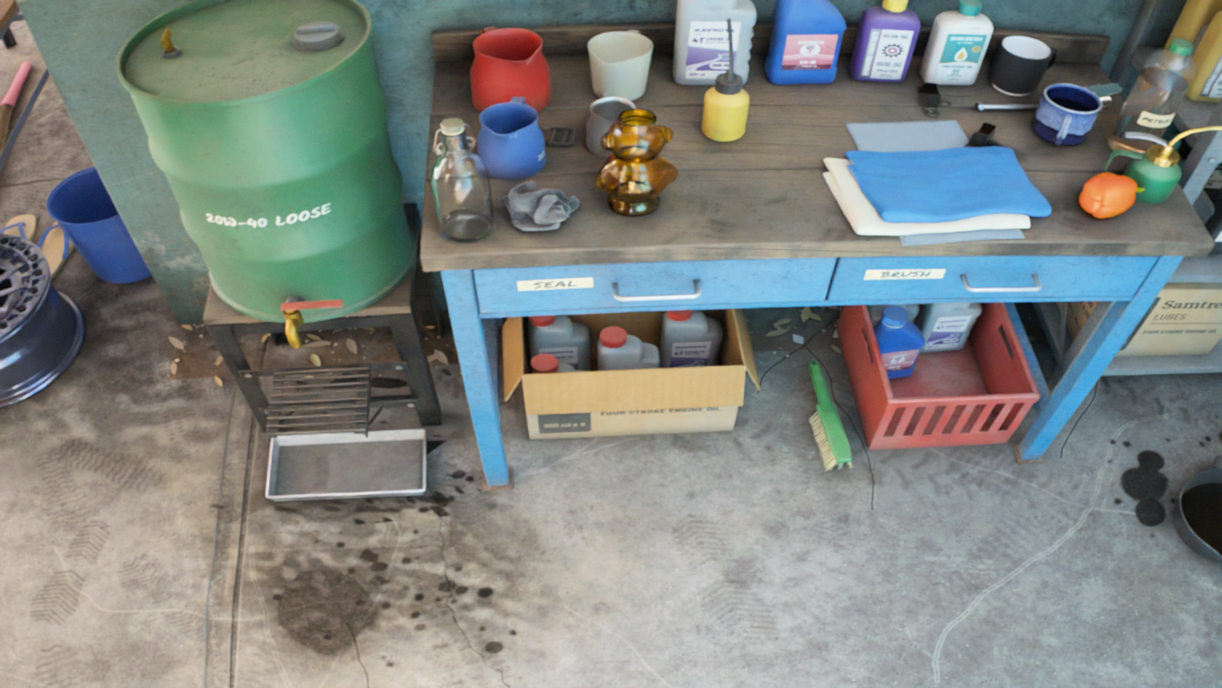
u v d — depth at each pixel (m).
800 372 2.406
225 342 1.939
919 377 2.407
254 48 1.475
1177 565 2.159
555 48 1.754
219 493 2.170
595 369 2.383
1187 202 1.638
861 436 2.314
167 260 2.199
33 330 2.219
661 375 2.075
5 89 2.960
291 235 1.665
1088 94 1.663
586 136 1.619
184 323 2.413
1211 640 2.061
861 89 1.756
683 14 1.594
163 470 2.195
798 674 2.001
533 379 2.054
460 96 1.704
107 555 2.073
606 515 2.180
